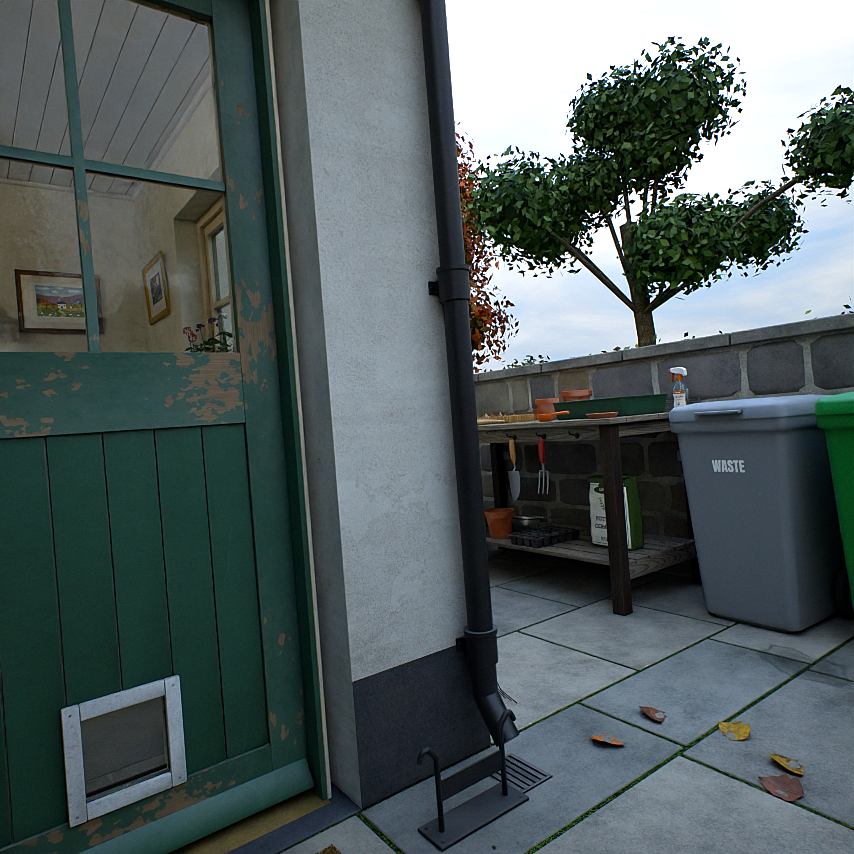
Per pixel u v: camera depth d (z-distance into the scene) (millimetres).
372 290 1553
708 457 2487
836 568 2462
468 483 1612
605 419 2652
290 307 1518
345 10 1539
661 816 1372
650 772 1544
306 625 1526
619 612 2695
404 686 1561
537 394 3926
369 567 1516
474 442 1618
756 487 2343
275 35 1575
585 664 2207
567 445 3769
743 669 2074
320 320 1484
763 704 1832
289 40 1515
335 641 1532
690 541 3021
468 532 1616
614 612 2716
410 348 1614
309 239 1502
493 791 1494
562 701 1941
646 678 2059
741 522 2412
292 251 1581
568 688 2028
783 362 2746
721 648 2259
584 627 2578
